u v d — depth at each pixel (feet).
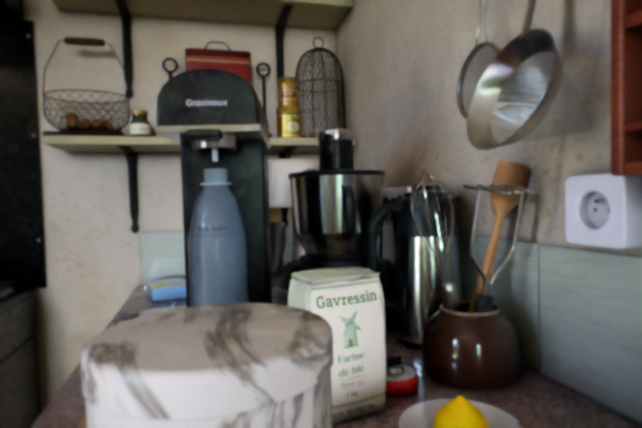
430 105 3.037
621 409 1.693
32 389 4.165
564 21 1.914
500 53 1.841
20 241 4.312
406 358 2.329
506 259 2.032
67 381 2.147
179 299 3.861
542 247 2.054
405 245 2.476
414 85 3.250
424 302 2.412
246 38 4.809
